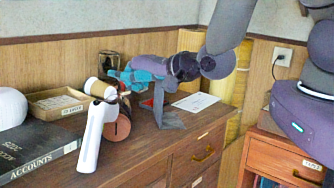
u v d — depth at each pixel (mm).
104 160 712
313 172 1023
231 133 1508
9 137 728
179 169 933
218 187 1368
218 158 1162
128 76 688
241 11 540
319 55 607
